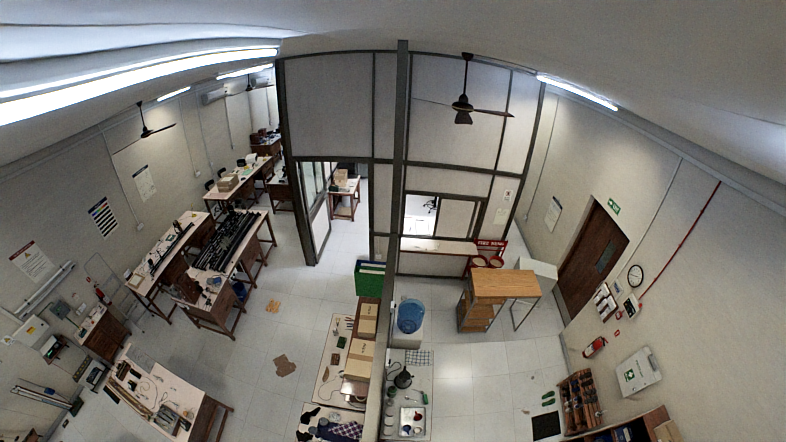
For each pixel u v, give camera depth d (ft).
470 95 8.576
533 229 16.011
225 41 1.626
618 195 7.324
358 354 5.597
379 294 7.454
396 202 6.149
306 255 14.575
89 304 6.350
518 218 18.779
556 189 13.017
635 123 5.704
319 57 8.157
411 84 8.619
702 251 2.890
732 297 1.777
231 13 0.938
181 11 0.602
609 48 0.860
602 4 0.425
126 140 8.976
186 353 8.907
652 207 5.221
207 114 17.092
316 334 11.339
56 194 4.562
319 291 13.578
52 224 4.414
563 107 11.335
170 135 13.189
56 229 4.642
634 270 5.935
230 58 1.853
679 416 2.094
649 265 5.182
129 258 10.130
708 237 2.715
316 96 9.186
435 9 1.348
